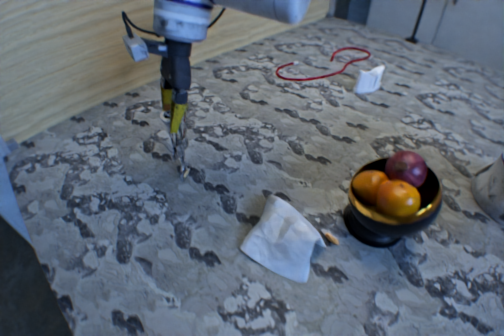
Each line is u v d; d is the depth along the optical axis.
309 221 0.568
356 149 0.733
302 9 0.371
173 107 0.486
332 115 0.850
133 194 0.624
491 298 0.434
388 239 0.523
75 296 0.451
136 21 0.861
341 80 1.022
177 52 0.447
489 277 0.463
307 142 0.755
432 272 0.480
